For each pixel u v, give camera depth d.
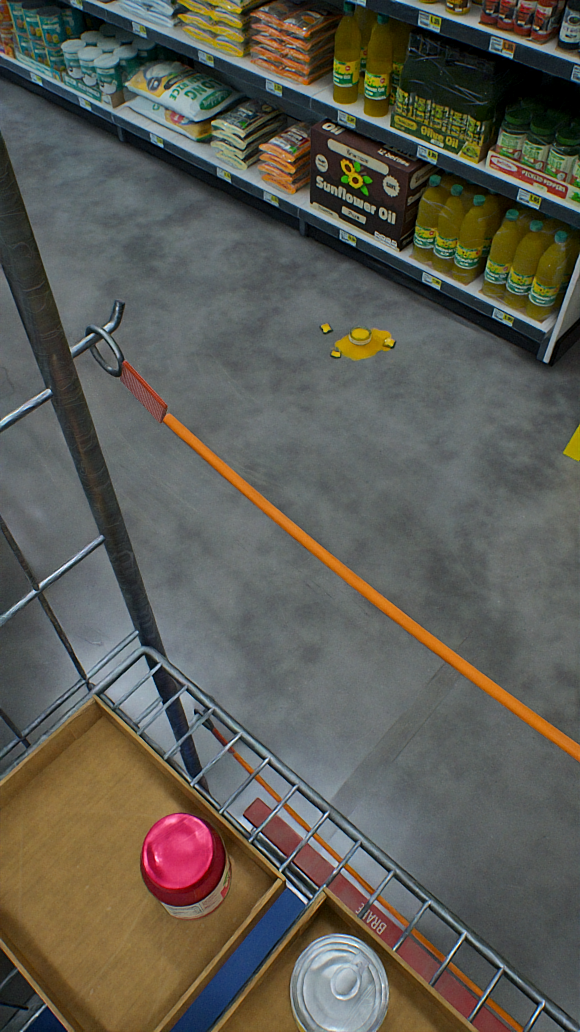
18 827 0.756
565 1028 0.664
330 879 0.730
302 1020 0.573
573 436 2.227
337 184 2.606
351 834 0.755
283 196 2.803
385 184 2.466
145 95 3.026
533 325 2.394
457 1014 0.629
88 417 0.604
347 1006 0.578
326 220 2.718
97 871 0.732
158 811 0.763
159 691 1.017
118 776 0.784
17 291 0.496
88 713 0.792
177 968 0.686
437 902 0.719
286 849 1.507
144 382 0.568
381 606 0.513
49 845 0.746
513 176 2.210
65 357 0.549
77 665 0.816
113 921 0.708
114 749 0.800
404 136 2.356
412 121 2.321
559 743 0.458
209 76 3.296
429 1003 0.669
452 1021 0.654
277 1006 0.668
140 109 3.090
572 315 2.359
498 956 0.693
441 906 0.717
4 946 0.661
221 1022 0.628
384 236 2.606
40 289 0.499
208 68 3.270
